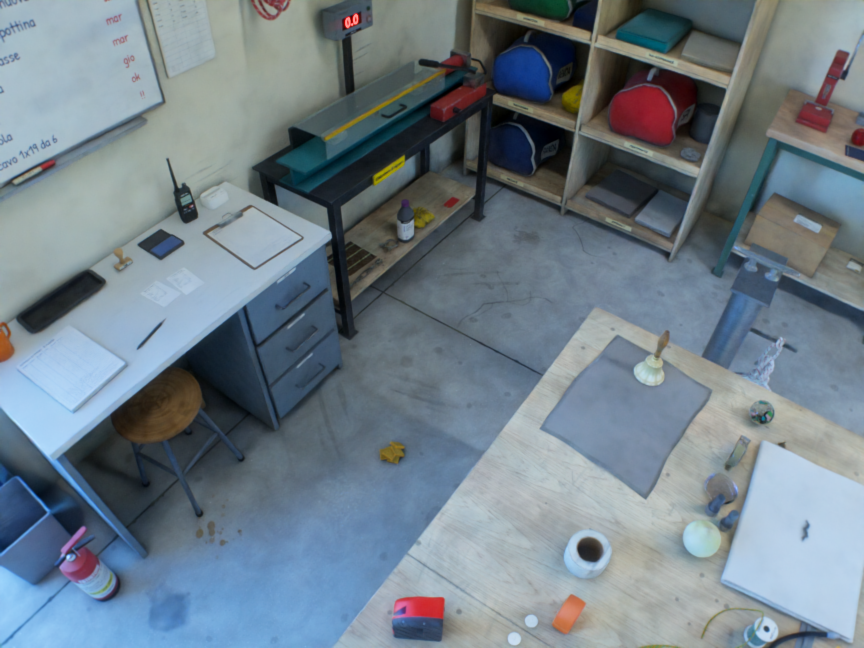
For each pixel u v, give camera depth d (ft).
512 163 11.834
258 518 7.279
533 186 11.588
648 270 10.668
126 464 7.660
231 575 6.772
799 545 4.103
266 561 6.916
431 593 3.894
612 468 4.555
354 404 8.499
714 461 4.641
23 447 6.749
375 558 7.020
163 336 5.899
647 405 4.983
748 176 11.004
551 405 4.960
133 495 7.368
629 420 4.873
